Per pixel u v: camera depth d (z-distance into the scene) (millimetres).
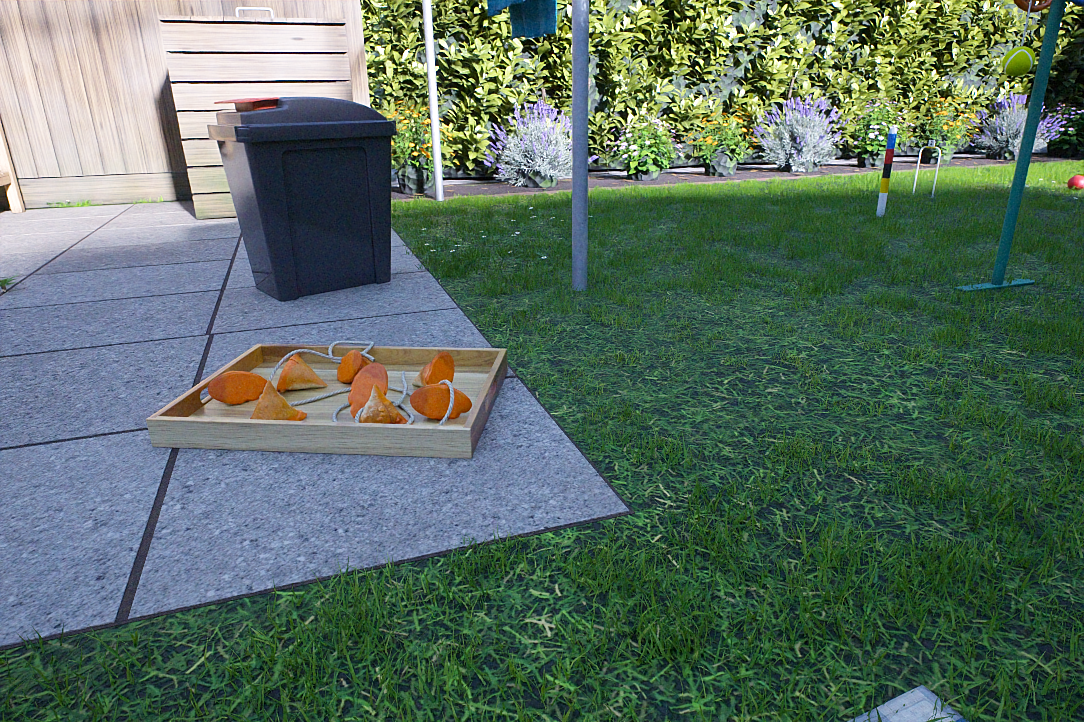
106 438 1105
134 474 996
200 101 3004
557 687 628
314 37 3067
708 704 608
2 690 634
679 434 1093
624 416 1158
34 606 736
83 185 3655
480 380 1273
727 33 4844
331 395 1215
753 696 615
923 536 833
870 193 3687
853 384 1271
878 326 1565
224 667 656
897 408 1172
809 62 5114
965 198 3413
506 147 4535
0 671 655
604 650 666
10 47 3371
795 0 4887
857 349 1444
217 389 1164
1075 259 2124
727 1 4760
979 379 1284
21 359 1455
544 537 842
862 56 5163
